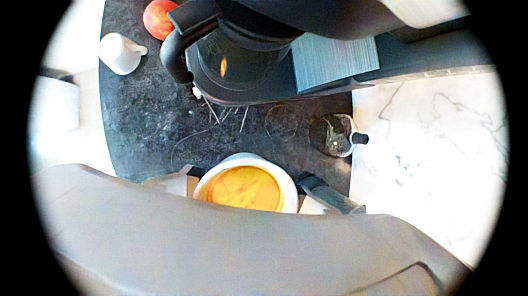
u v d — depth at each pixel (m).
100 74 0.159
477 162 0.119
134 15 0.161
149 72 0.197
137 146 0.208
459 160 0.150
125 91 0.185
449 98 0.155
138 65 0.187
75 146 0.653
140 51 0.178
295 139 0.324
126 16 0.155
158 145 0.223
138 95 0.196
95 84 0.670
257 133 0.289
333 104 0.353
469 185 0.131
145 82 0.197
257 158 0.079
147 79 0.198
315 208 0.090
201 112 0.244
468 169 0.134
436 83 0.171
